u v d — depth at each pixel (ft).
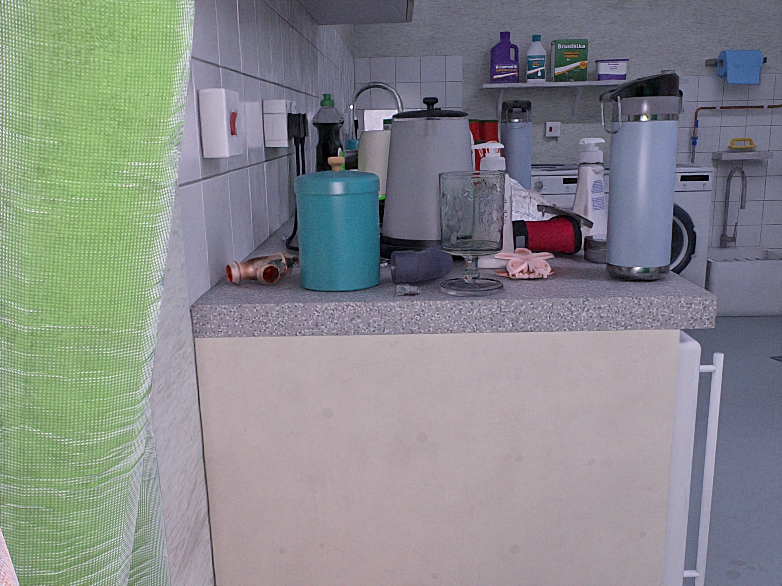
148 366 1.091
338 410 2.939
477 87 14.313
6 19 0.912
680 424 3.012
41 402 1.029
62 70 0.924
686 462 3.050
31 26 0.908
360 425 2.953
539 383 2.901
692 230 12.779
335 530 3.062
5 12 0.910
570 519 3.034
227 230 3.505
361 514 3.043
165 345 2.552
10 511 1.066
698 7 13.919
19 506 1.064
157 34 0.943
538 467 2.983
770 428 8.742
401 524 3.051
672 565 3.160
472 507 3.028
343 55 11.327
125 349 1.050
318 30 7.759
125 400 1.079
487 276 3.249
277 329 2.866
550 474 2.989
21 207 0.959
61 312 0.998
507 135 6.163
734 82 13.616
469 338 2.862
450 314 2.841
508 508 3.027
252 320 2.859
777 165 14.571
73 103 0.935
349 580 3.115
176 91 0.978
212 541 3.083
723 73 13.733
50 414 1.037
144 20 0.931
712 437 3.161
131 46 0.934
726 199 14.532
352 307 2.841
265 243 4.312
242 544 3.083
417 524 3.050
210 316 2.858
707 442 3.181
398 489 3.015
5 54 0.923
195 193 2.968
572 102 14.351
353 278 3.013
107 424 1.075
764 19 13.951
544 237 3.653
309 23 6.974
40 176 0.950
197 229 2.988
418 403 2.927
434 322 2.850
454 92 14.343
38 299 0.988
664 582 3.180
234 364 2.901
